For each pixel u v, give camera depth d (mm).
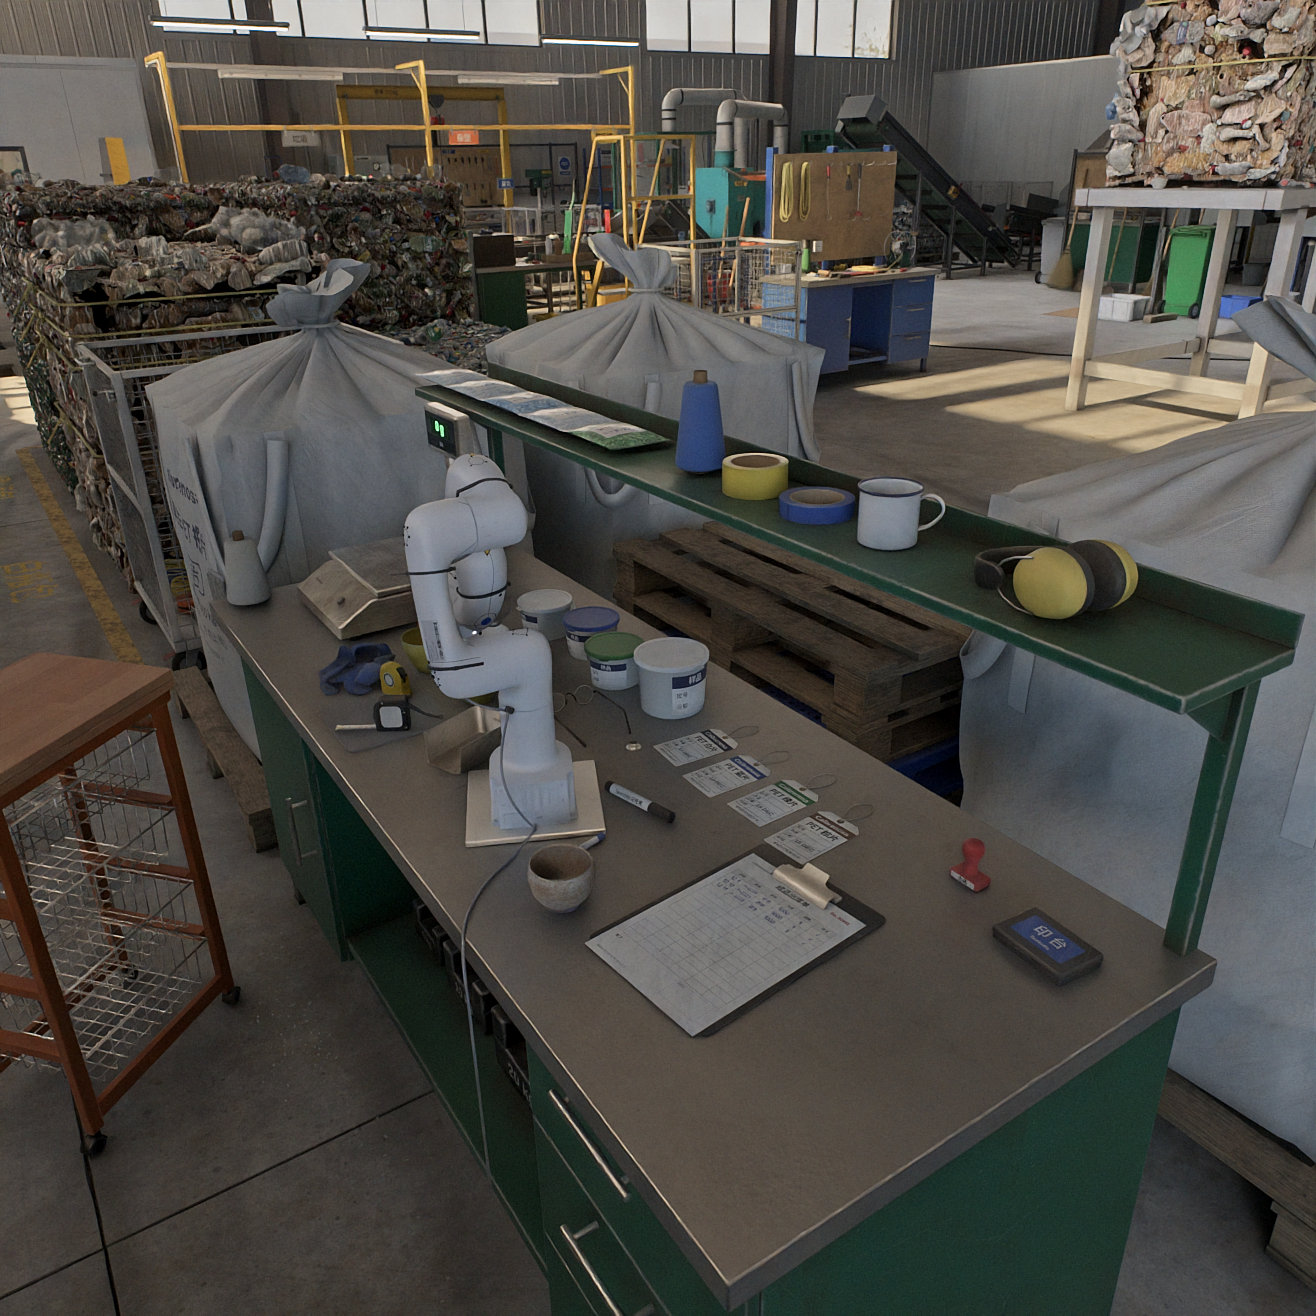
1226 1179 2024
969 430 7441
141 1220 1990
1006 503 2113
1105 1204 1452
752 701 1973
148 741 3638
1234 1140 1937
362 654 2170
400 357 3132
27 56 11046
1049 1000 1267
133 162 11849
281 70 10722
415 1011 2193
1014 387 8746
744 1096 1147
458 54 17304
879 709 2479
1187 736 1860
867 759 1777
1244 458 1920
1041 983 1293
